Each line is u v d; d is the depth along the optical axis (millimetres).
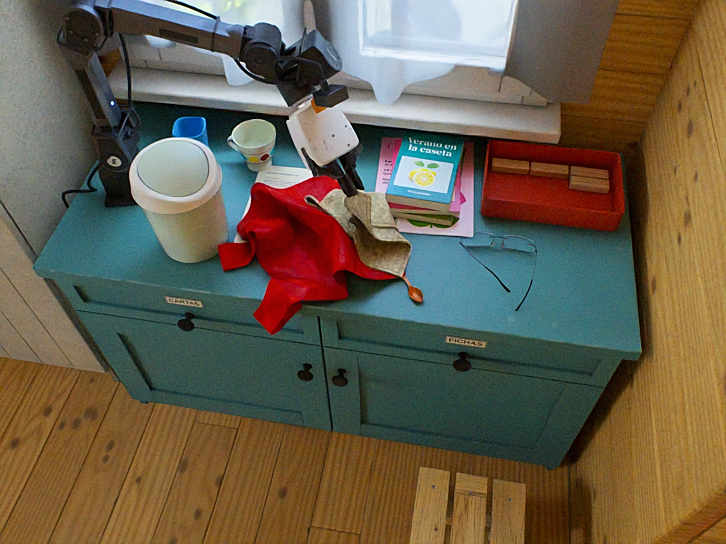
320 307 1183
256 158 1350
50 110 1351
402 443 1695
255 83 1408
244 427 1730
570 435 1436
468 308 1176
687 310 1011
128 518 1592
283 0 1190
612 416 1336
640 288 1265
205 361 1485
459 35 1231
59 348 1666
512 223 1296
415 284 1210
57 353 1691
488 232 1283
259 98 1377
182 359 1497
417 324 1167
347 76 1340
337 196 1312
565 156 1361
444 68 1267
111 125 1208
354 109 1349
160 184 1109
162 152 1139
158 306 1327
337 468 1658
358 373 1387
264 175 1389
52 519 1594
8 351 1736
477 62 1273
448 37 1217
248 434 1718
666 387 1056
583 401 1309
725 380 850
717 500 856
